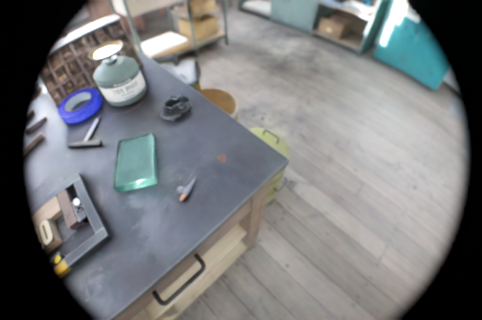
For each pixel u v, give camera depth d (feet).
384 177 4.581
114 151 1.329
